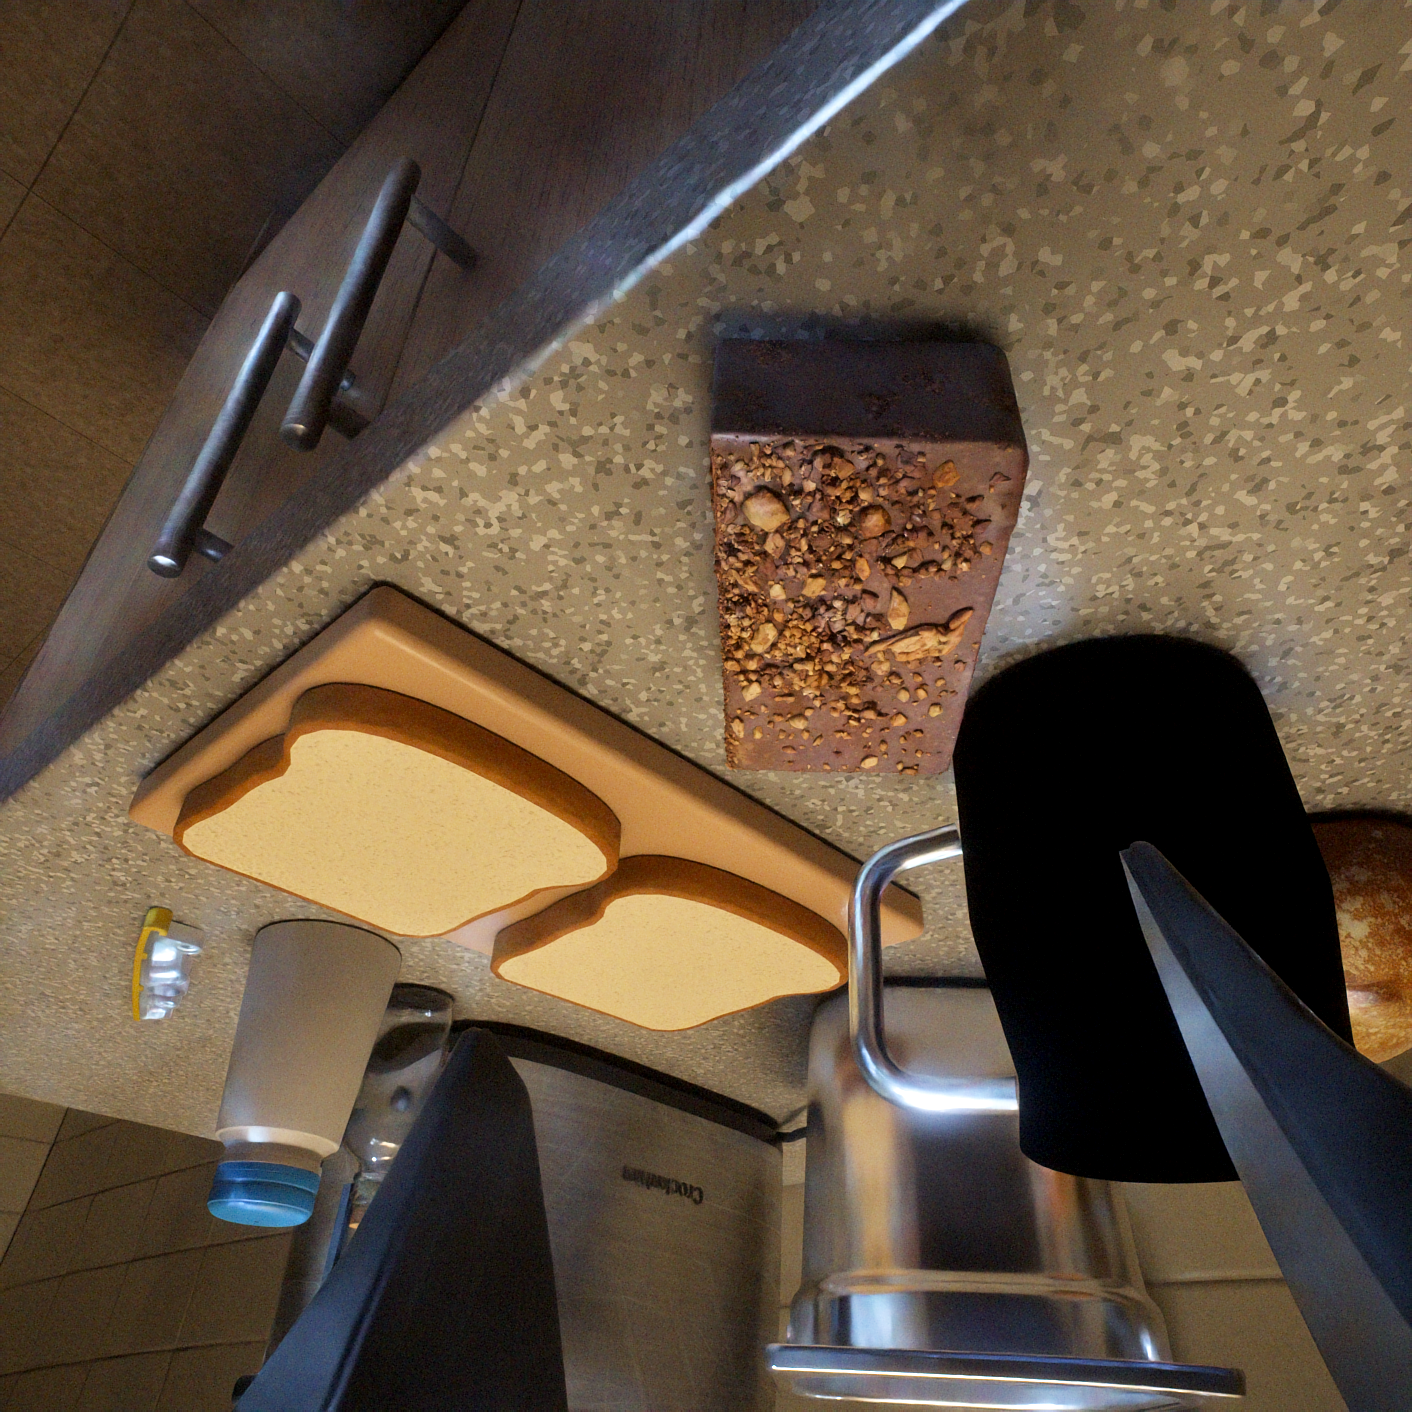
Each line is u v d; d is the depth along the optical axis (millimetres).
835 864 363
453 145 598
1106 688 262
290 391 586
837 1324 387
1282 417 215
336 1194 523
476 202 490
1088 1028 228
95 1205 1660
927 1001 453
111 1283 1500
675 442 226
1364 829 330
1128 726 254
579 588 265
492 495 241
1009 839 258
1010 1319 373
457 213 507
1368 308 194
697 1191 575
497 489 239
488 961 469
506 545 253
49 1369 1499
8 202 1162
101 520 1552
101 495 1510
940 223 184
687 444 226
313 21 1000
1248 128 170
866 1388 492
